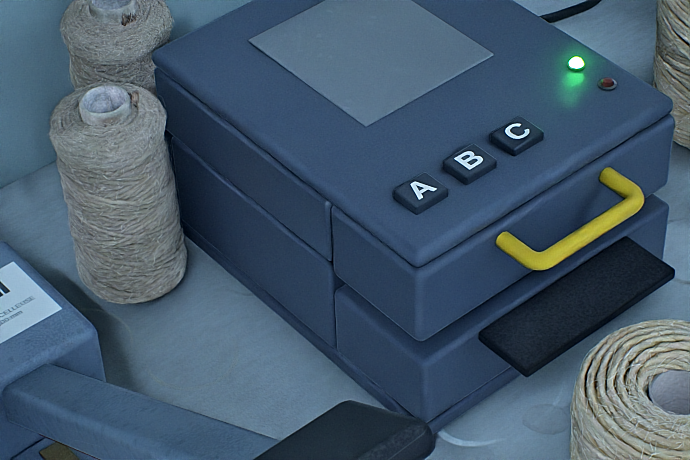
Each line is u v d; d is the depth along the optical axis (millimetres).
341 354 1065
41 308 981
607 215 979
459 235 951
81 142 1033
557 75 1044
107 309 1128
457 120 1017
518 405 1057
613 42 1313
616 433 878
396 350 1002
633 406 885
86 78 1130
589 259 1043
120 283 1100
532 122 1013
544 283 1029
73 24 1118
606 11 1342
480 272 979
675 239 1157
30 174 1227
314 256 1029
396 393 1027
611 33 1321
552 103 1025
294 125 1019
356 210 966
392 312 985
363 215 963
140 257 1087
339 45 1073
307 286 1054
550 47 1064
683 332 921
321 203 991
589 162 1000
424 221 956
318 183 985
